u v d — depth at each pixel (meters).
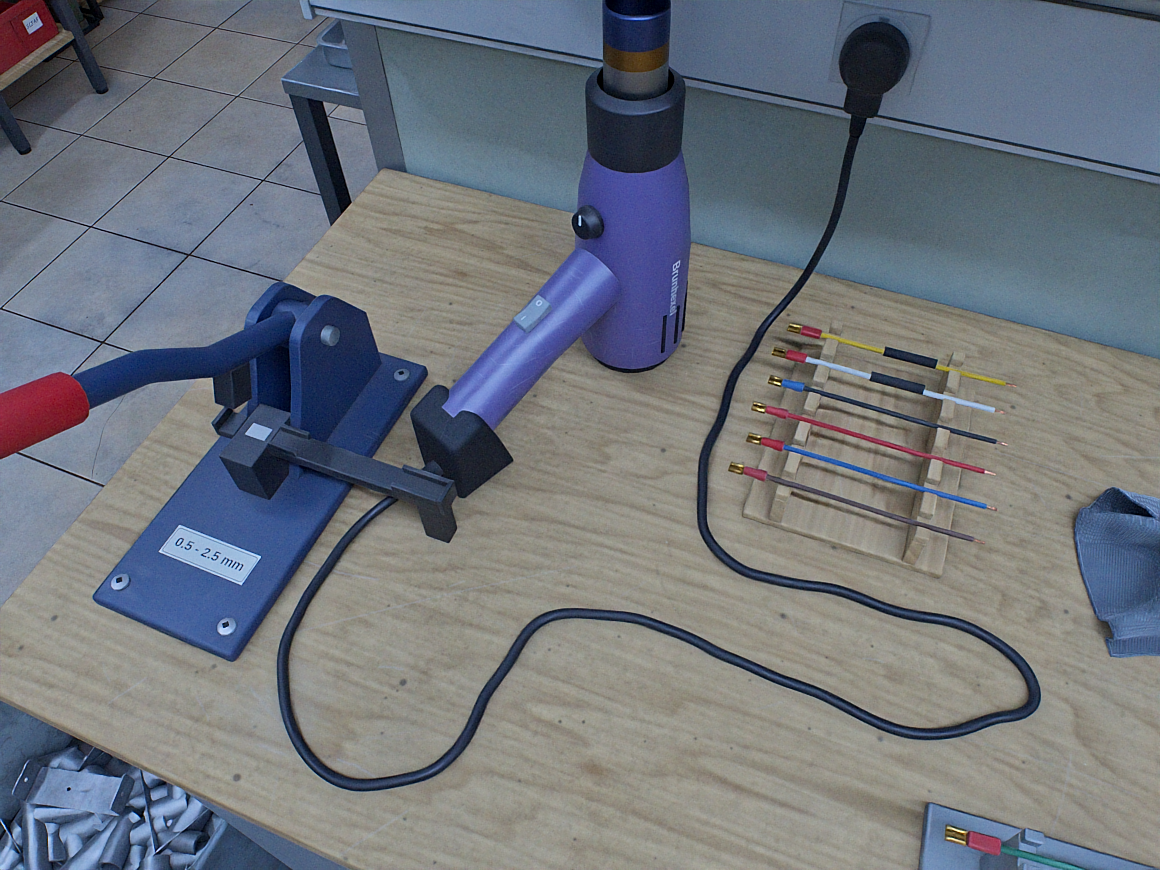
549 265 0.686
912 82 0.501
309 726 0.470
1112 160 0.494
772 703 0.473
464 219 0.722
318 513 0.540
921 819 0.435
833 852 0.427
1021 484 0.555
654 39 0.441
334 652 0.495
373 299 0.667
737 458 0.571
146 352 0.427
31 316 1.950
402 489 0.499
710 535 0.530
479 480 0.552
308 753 0.455
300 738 0.461
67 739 1.109
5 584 1.540
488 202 0.735
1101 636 0.491
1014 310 0.642
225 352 0.476
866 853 0.426
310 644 0.498
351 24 0.672
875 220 0.630
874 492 0.546
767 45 0.521
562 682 0.482
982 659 0.485
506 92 0.668
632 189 0.497
